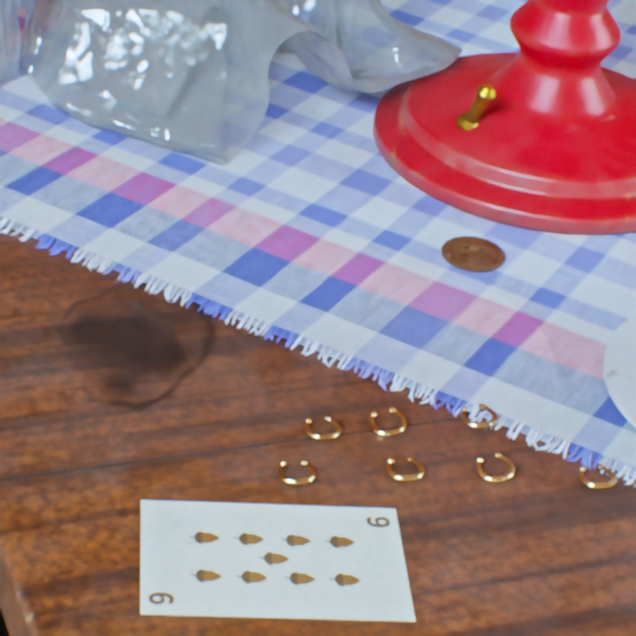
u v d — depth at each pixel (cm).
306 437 68.7
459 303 77.7
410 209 84.0
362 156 88.0
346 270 79.0
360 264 79.5
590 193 83.6
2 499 63.9
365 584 62.0
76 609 59.6
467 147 84.7
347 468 67.4
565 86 86.0
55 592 60.2
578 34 84.6
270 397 70.7
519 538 65.0
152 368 71.4
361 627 60.3
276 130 89.4
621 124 86.8
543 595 62.6
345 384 71.9
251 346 73.5
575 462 69.2
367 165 87.3
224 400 70.2
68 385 70.0
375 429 69.3
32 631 58.8
